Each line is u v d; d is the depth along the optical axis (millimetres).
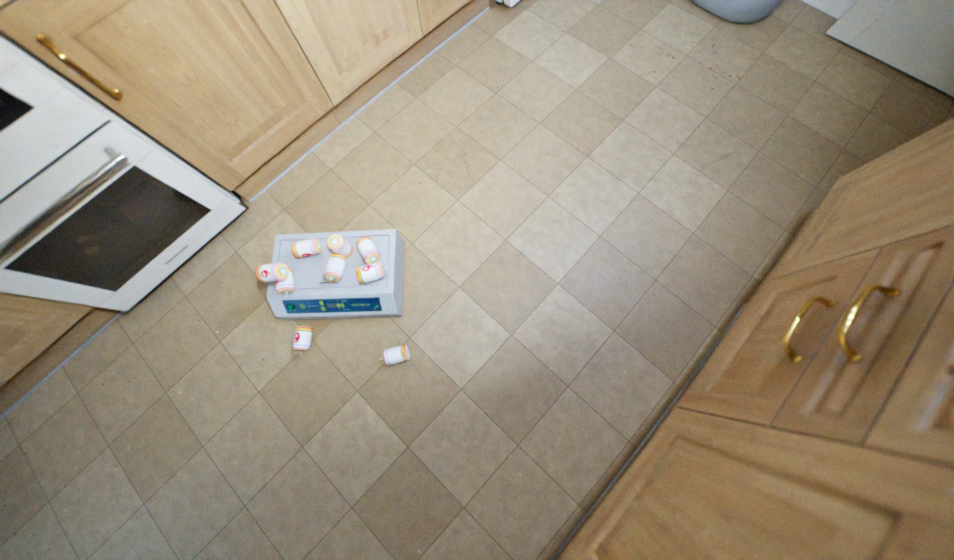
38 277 782
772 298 825
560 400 982
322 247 1018
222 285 1133
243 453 976
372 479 942
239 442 985
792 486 447
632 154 1210
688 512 552
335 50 1009
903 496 337
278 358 1053
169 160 835
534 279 1091
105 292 935
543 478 925
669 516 579
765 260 1075
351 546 896
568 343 1028
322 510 924
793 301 740
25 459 994
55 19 564
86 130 673
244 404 1017
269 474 956
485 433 966
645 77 1310
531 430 962
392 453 960
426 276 1110
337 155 1265
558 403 980
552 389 992
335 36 975
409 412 991
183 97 792
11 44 551
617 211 1148
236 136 958
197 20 714
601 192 1171
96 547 917
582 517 893
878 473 370
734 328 864
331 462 960
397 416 989
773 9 1316
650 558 544
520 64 1355
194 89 798
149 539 918
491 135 1259
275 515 925
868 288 532
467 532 895
